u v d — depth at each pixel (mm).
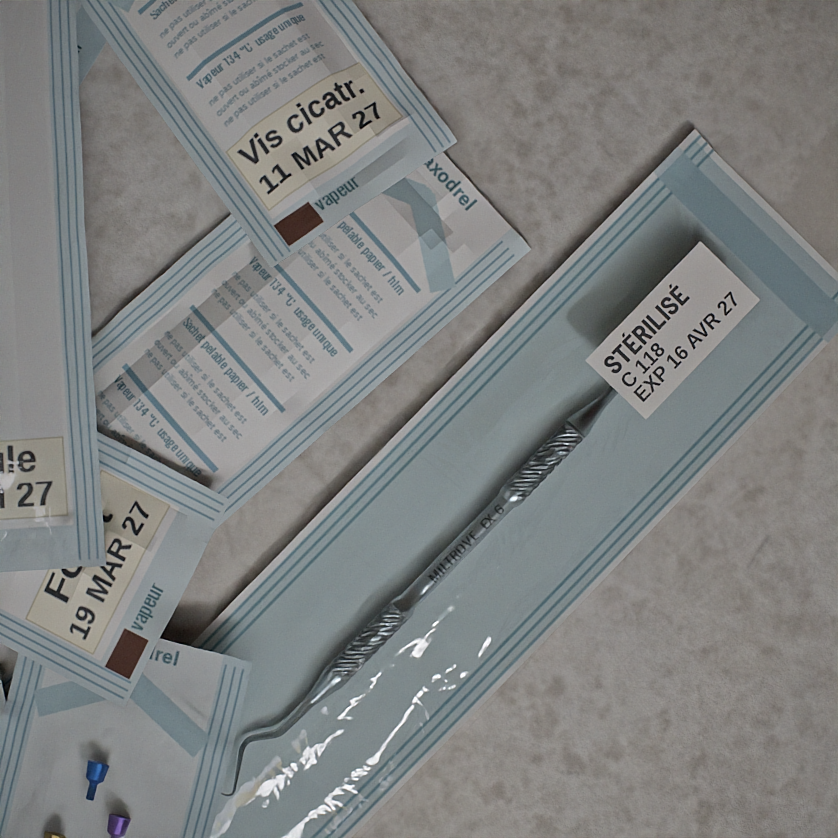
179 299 435
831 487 437
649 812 432
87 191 438
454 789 431
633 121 441
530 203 440
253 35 432
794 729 434
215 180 430
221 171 431
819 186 441
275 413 433
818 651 435
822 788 433
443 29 442
